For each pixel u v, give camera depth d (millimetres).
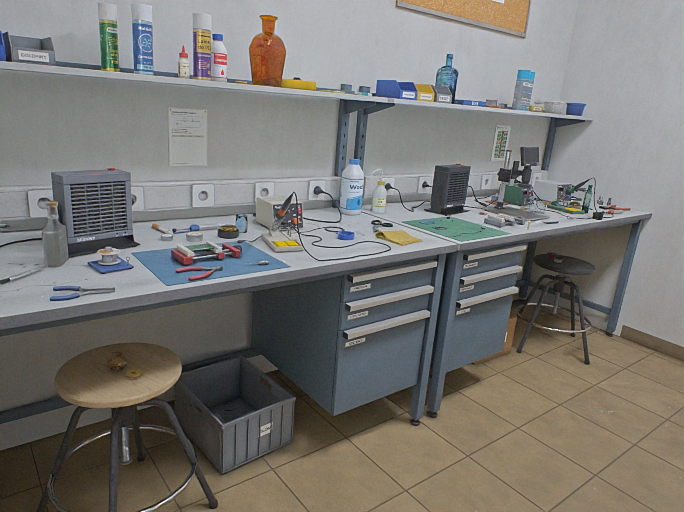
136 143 1749
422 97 2193
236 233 1701
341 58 2161
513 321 2713
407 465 1839
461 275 2001
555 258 2756
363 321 1729
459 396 2314
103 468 1708
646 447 2054
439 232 2011
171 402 2098
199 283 1279
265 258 1512
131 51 1661
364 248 1709
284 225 1842
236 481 1698
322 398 1812
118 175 1457
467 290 2053
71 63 1536
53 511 1522
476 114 2792
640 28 2830
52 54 1339
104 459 1749
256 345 2183
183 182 1833
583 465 1916
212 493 1573
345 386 1764
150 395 1293
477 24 2582
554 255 2833
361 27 2179
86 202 1407
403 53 2360
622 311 3086
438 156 2698
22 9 1458
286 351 1980
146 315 1942
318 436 1959
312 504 1627
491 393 2360
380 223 2051
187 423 1881
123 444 1447
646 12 2797
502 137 2986
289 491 1673
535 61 2984
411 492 1712
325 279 1710
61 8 1514
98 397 1252
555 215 2579
